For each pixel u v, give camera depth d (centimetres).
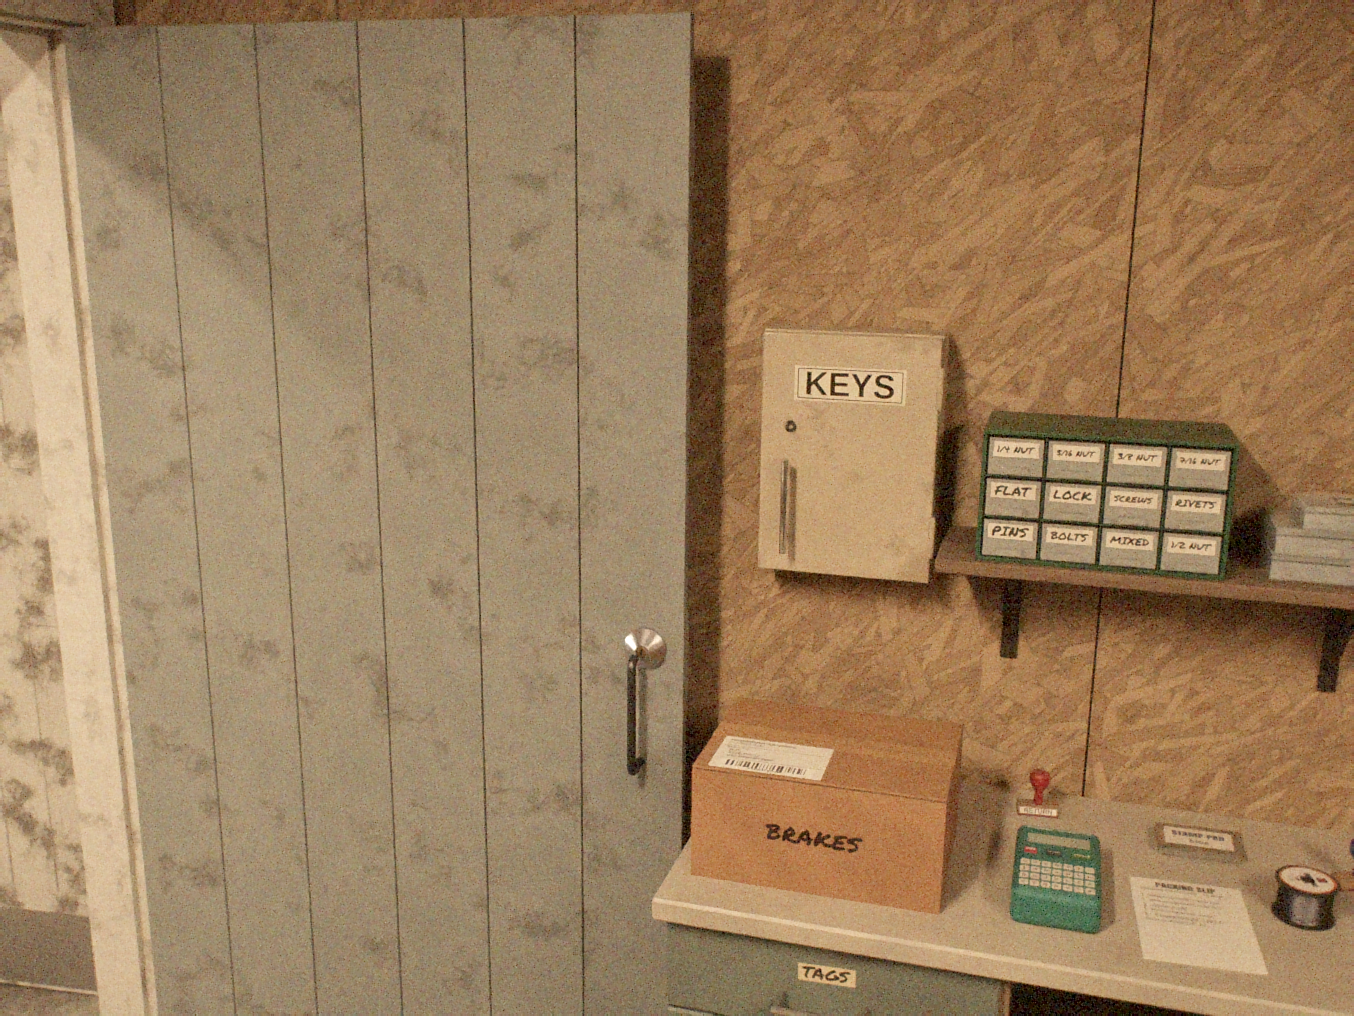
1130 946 160.1
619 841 207.5
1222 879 176.0
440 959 221.6
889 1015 166.3
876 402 186.1
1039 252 184.3
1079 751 198.8
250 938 231.1
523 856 212.7
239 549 213.2
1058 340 186.2
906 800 164.4
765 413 191.2
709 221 196.9
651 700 200.4
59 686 281.6
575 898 212.0
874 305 192.6
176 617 219.4
